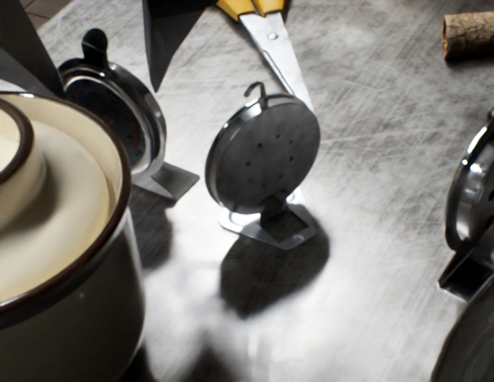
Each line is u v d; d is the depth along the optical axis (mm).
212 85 549
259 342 413
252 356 408
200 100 539
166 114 532
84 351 352
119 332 368
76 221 344
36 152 345
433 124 512
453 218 408
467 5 593
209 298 433
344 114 523
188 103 538
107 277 349
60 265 335
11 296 327
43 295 320
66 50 582
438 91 533
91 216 349
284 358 407
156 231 466
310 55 564
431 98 529
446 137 504
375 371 399
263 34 567
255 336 416
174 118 529
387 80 543
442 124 512
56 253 335
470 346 307
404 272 438
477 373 314
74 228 343
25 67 408
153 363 409
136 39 587
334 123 518
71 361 350
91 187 358
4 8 404
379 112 522
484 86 533
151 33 399
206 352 411
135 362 410
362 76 547
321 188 481
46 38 593
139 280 382
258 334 417
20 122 349
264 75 553
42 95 396
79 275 331
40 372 343
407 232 456
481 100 525
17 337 328
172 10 386
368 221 463
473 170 398
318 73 551
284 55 551
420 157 494
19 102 399
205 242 459
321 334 415
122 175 358
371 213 466
